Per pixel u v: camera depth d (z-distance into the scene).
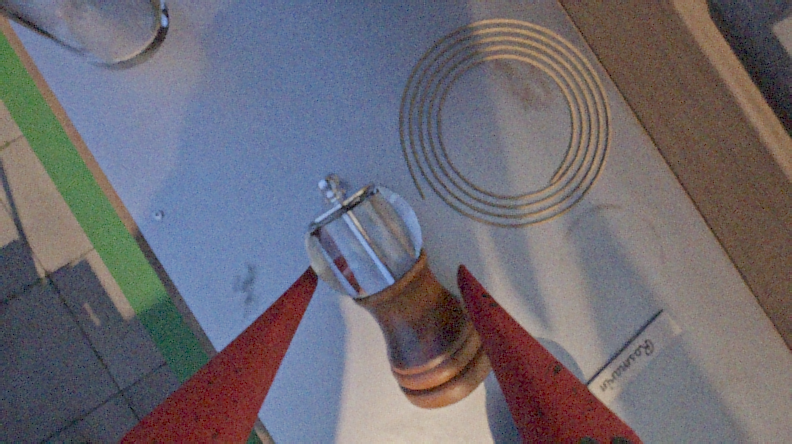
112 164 0.202
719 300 0.226
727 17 0.183
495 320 0.122
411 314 0.153
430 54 0.222
